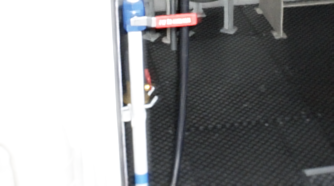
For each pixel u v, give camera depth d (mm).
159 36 4691
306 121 3775
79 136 1571
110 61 1530
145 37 4659
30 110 1393
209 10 5057
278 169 3402
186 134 3678
